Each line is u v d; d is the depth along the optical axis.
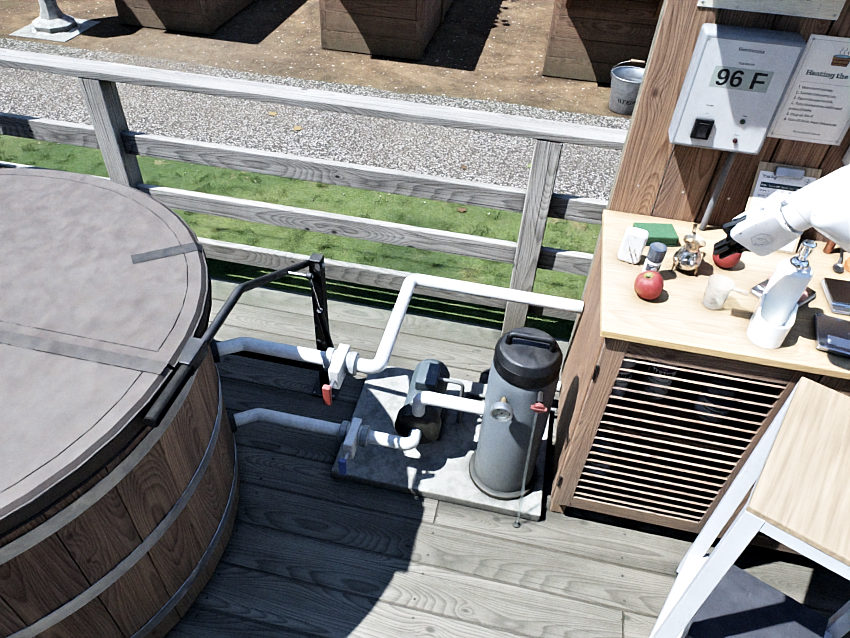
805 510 1.173
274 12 5.621
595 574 1.982
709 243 1.801
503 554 2.019
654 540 2.073
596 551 2.037
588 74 4.731
